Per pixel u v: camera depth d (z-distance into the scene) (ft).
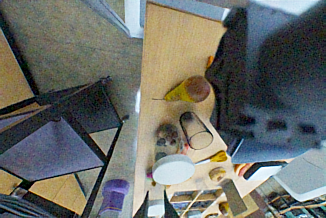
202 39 0.721
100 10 1.071
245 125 0.193
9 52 2.541
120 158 5.833
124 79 3.609
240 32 0.217
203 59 0.791
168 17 0.639
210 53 0.774
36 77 3.280
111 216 5.712
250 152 0.819
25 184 2.487
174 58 0.764
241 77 0.197
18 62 2.899
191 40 0.717
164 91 0.892
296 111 0.188
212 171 1.682
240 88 0.195
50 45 2.906
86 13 2.652
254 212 9.111
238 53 0.214
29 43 2.835
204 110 1.048
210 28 0.692
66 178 4.980
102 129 3.858
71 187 5.422
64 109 1.724
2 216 0.893
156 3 0.600
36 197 1.274
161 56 0.748
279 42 0.165
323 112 0.195
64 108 1.728
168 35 0.687
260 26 0.205
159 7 0.611
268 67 0.179
